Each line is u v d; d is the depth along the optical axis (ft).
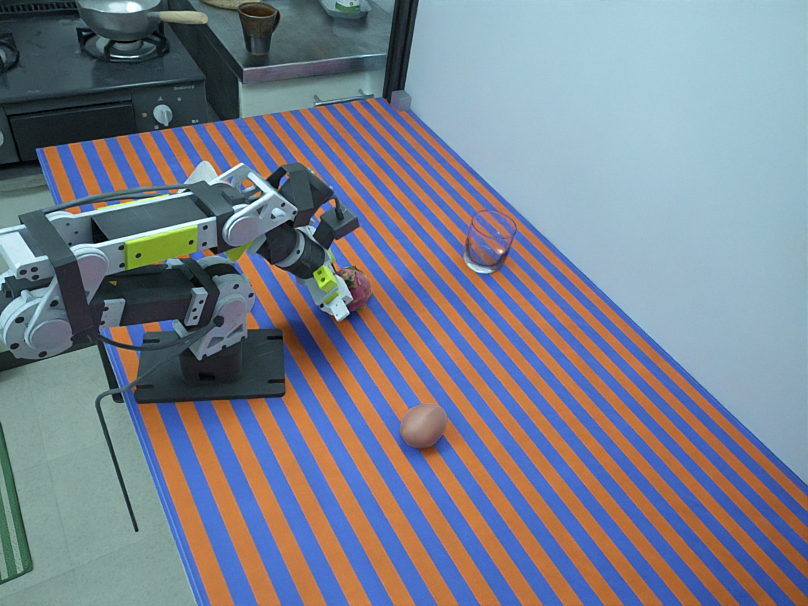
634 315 3.831
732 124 2.994
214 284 2.688
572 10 3.608
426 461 2.955
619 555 2.761
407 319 3.587
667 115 3.274
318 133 4.846
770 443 3.280
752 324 3.185
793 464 3.202
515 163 4.375
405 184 4.529
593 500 2.935
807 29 2.615
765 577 2.785
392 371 3.305
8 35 4.827
